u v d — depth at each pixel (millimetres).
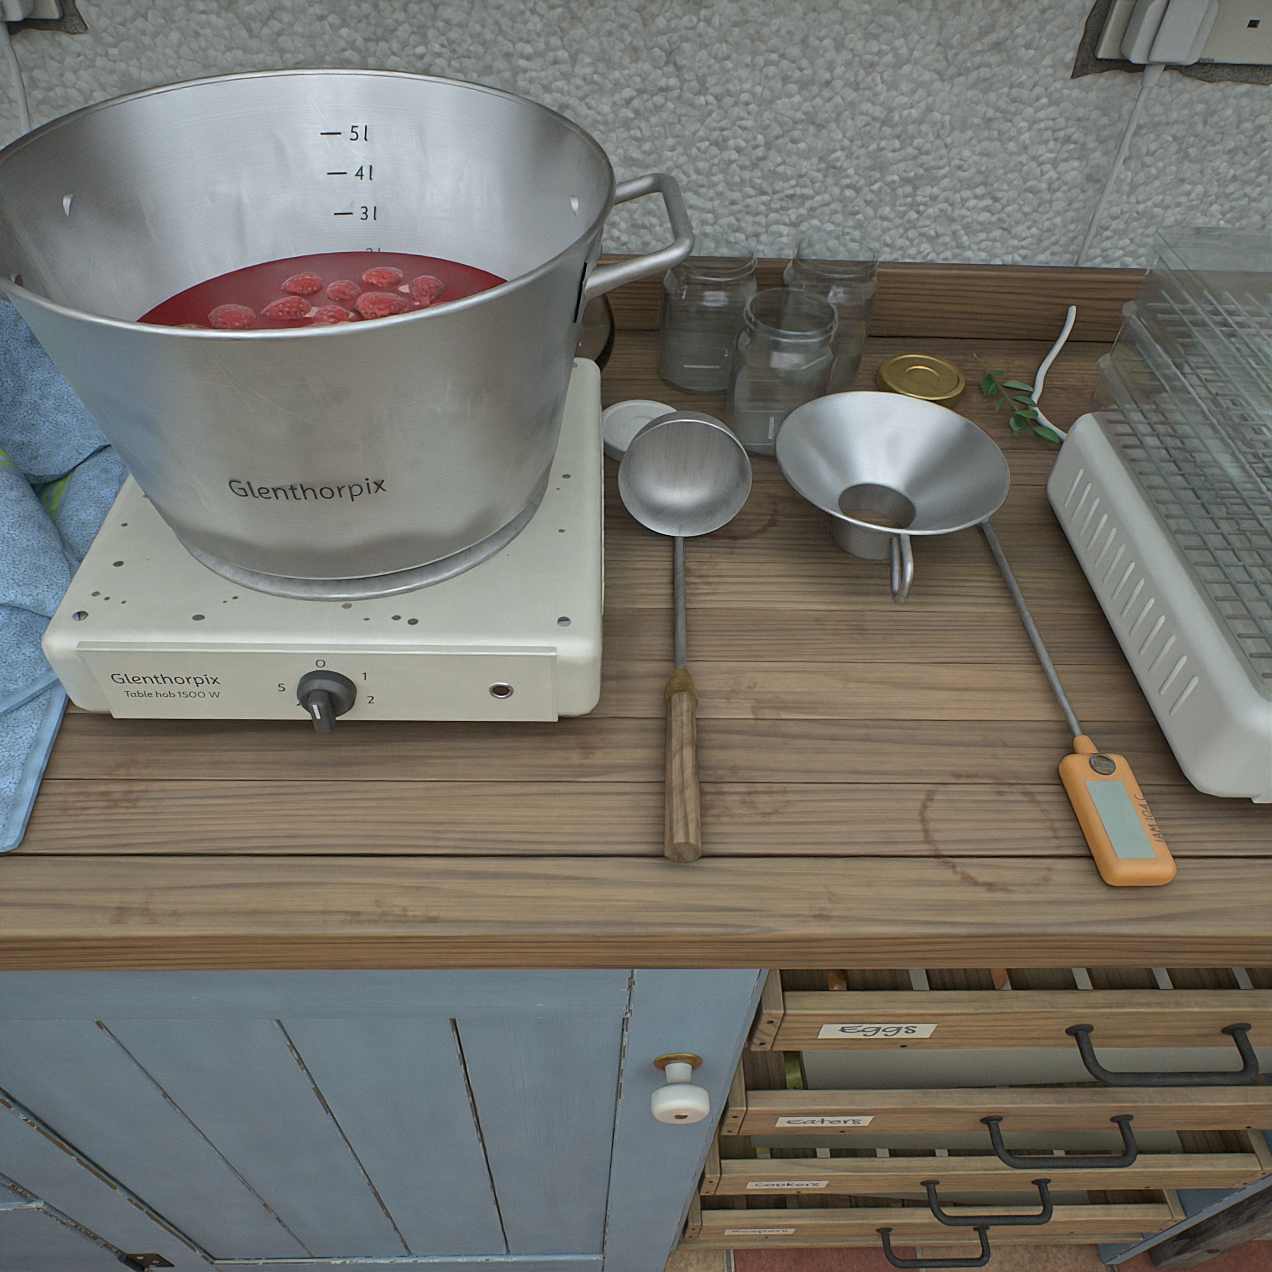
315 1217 849
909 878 468
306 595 478
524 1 655
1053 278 776
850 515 652
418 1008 510
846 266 768
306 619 472
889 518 652
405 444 404
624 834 478
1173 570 513
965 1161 847
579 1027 549
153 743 504
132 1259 921
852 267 768
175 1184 764
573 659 472
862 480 640
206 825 472
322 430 384
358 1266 971
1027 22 670
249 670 470
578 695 490
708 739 520
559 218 508
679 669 536
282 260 567
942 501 611
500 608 483
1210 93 706
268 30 664
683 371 765
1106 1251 1135
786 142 725
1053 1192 1028
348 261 570
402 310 532
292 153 540
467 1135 689
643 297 781
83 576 487
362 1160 728
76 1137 674
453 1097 630
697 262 763
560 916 447
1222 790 482
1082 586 613
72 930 434
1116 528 559
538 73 687
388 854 467
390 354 364
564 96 699
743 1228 972
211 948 444
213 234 540
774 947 455
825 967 473
